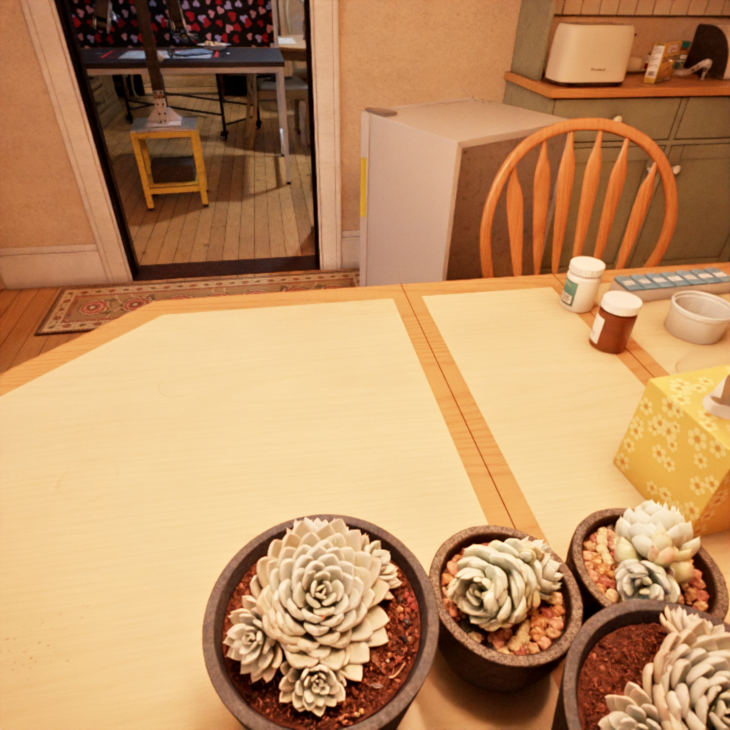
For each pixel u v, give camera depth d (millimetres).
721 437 473
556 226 1335
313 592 313
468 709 407
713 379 541
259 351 787
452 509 559
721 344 819
